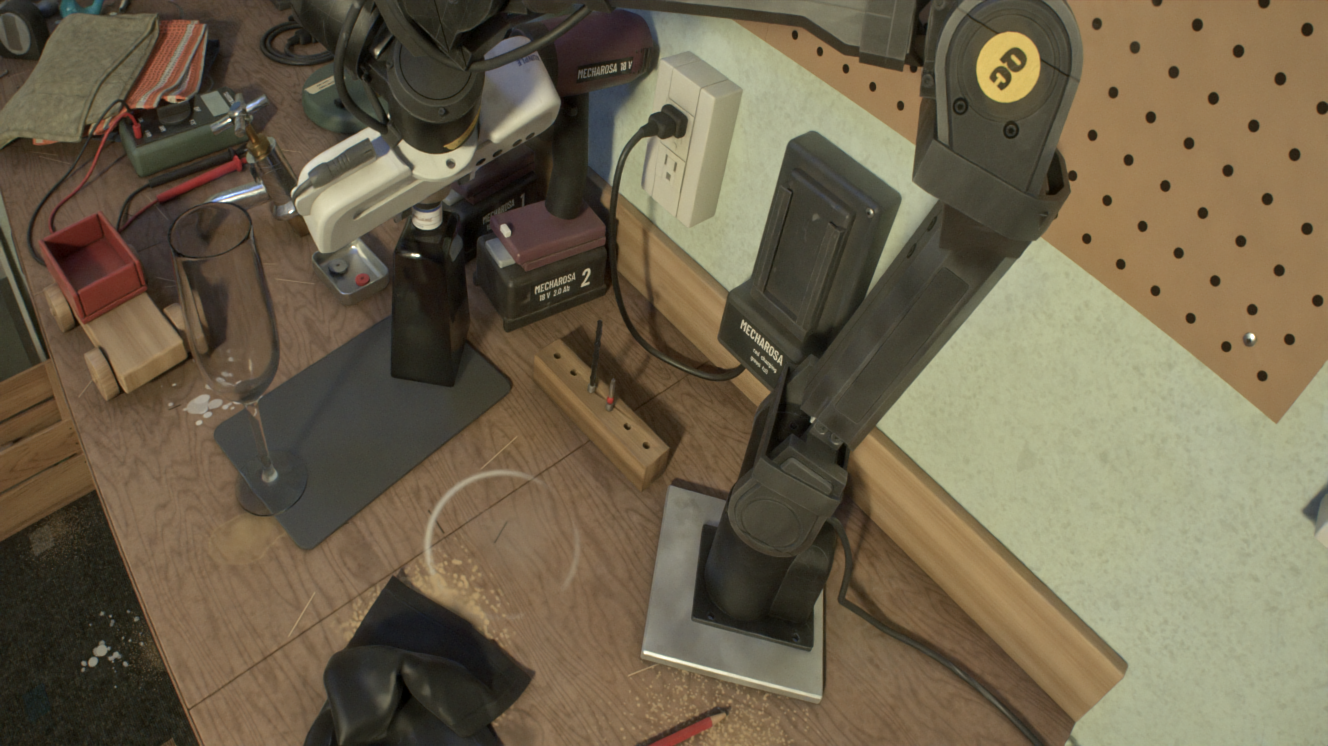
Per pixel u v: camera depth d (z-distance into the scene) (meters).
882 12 0.321
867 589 0.650
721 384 0.771
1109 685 0.567
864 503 0.698
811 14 0.333
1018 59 0.298
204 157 0.842
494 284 0.752
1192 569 0.503
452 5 0.375
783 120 0.634
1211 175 0.397
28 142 0.802
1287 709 0.478
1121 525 0.534
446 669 0.506
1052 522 0.577
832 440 0.473
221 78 0.952
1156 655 0.545
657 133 0.647
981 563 0.622
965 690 0.605
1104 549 0.550
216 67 0.968
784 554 0.517
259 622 0.525
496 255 0.734
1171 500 0.499
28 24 0.877
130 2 1.040
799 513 0.487
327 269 0.761
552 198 0.741
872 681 0.595
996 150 0.322
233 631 0.517
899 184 0.575
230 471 0.596
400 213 0.580
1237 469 0.458
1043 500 0.576
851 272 0.591
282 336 0.697
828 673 0.592
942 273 0.383
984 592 0.629
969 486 0.624
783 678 0.571
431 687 0.492
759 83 0.638
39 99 0.780
